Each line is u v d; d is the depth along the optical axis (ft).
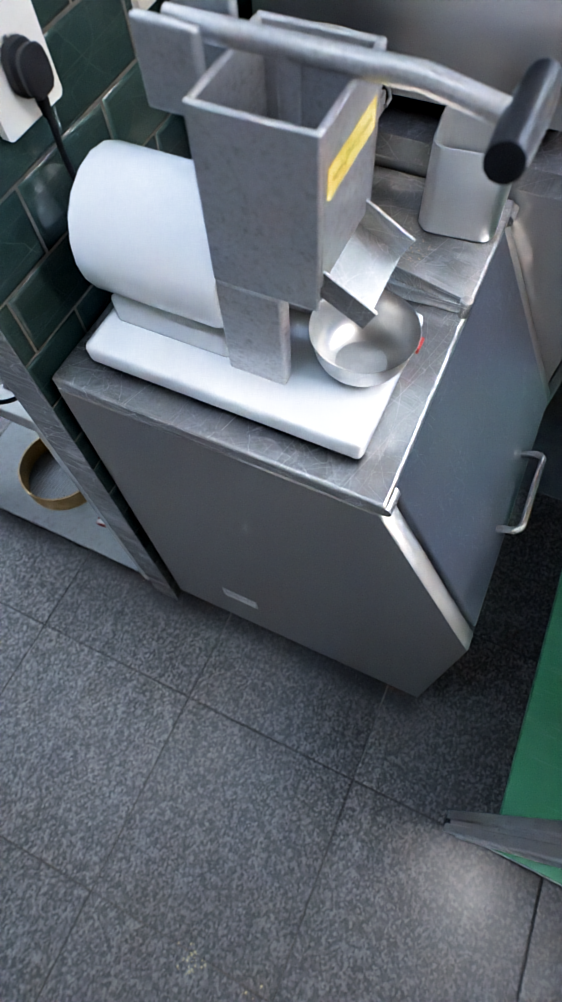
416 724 4.186
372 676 4.032
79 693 4.355
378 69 1.174
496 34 2.148
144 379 2.082
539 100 1.115
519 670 4.328
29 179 1.871
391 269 1.701
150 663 4.438
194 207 1.610
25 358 2.137
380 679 4.002
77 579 4.754
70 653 4.489
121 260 1.728
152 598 4.664
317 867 3.820
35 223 1.962
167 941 3.675
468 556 2.566
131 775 4.098
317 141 1.175
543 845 2.220
